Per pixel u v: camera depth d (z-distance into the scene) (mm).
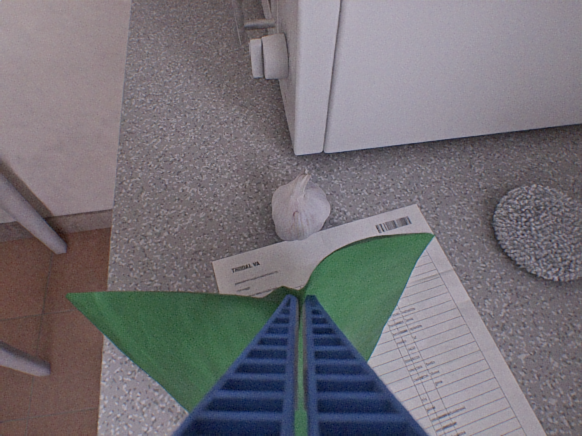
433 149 449
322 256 378
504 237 375
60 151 1095
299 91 348
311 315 145
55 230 1391
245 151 445
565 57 360
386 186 422
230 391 97
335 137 405
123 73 921
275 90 496
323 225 397
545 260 363
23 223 1187
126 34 841
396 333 341
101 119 1024
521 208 400
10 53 832
